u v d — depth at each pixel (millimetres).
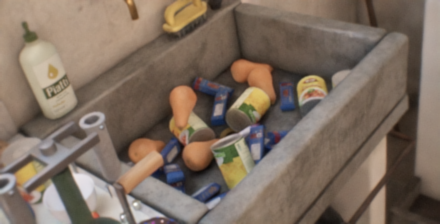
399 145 2214
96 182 1002
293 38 1433
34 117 1230
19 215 568
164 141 1363
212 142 1264
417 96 2396
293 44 1446
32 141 974
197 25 1462
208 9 1535
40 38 1184
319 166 1069
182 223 895
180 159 1294
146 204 950
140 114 1364
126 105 1317
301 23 1389
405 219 1772
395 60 1224
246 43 1568
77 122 1215
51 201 917
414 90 2389
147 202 946
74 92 1281
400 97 1323
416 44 2249
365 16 2337
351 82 1127
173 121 1322
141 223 847
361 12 2339
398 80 1275
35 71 1116
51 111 1178
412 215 1763
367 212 1561
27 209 577
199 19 1486
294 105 1364
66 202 619
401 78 1287
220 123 1366
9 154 952
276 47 1495
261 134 1236
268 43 1507
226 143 1145
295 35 1422
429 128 1750
